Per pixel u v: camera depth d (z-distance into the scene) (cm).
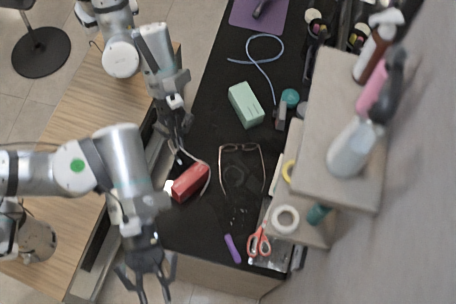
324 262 101.6
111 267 222.4
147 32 119.2
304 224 101.7
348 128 64.8
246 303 215.7
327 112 77.8
